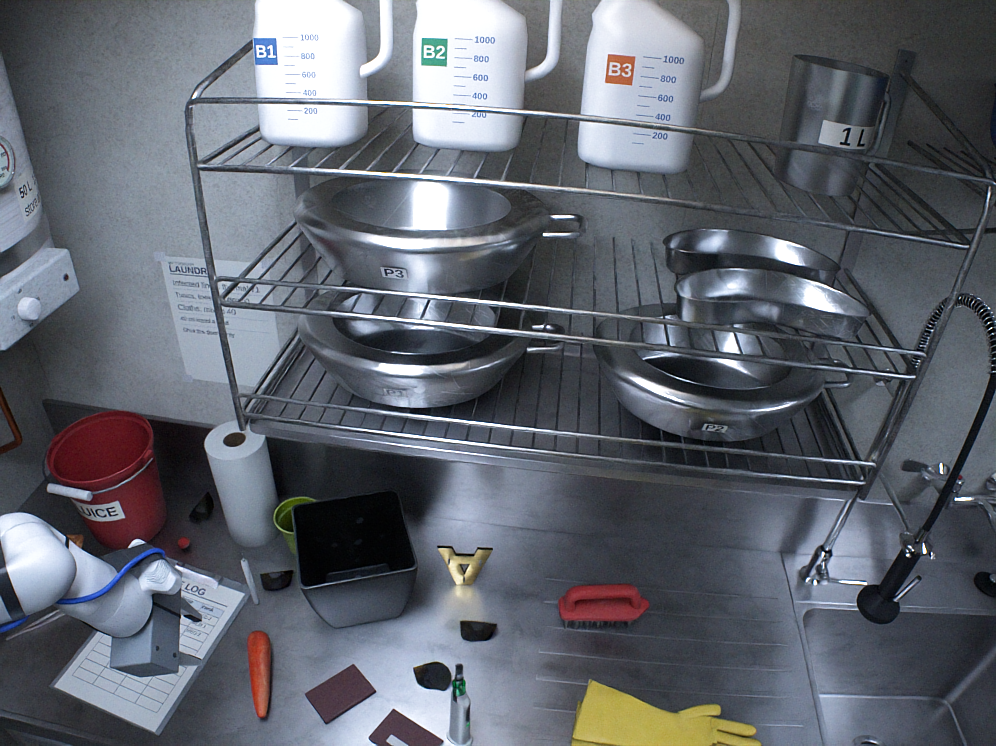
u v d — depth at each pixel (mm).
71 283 868
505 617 1163
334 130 713
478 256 752
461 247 737
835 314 753
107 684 970
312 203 811
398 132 939
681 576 1255
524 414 968
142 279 1128
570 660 1095
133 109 950
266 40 660
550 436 931
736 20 639
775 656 1104
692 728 974
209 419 1299
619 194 650
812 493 846
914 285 970
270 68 678
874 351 1045
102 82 928
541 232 796
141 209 1049
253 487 1175
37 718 904
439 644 1108
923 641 1226
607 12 627
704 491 1236
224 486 1162
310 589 995
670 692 1046
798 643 1126
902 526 1238
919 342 946
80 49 900
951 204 890
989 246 915
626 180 942
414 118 731
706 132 604
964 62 779
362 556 1221
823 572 1199
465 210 951
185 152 985
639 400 856
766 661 1096
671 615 1178
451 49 668
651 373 846
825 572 1198
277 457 1314
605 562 1279
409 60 878
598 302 1058
